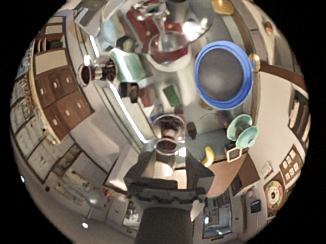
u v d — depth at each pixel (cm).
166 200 6.7
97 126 165.6
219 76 19.0
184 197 6.5
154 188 7.0
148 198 6.9
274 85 40.6
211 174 8.0
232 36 12.6
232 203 137.2
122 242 68.8
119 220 198.5
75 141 240.2
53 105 64.9
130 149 114.5
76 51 83.9
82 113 113.5
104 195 267.1
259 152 89.1
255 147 103.3
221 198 299.1
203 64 18.6
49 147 141.7
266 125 71.4
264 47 22.8
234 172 43.4
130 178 8.2
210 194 74.6
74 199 140.3
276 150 45.7
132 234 139.7
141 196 7.1
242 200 98.0
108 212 234.5
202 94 22.1
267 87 54.9
